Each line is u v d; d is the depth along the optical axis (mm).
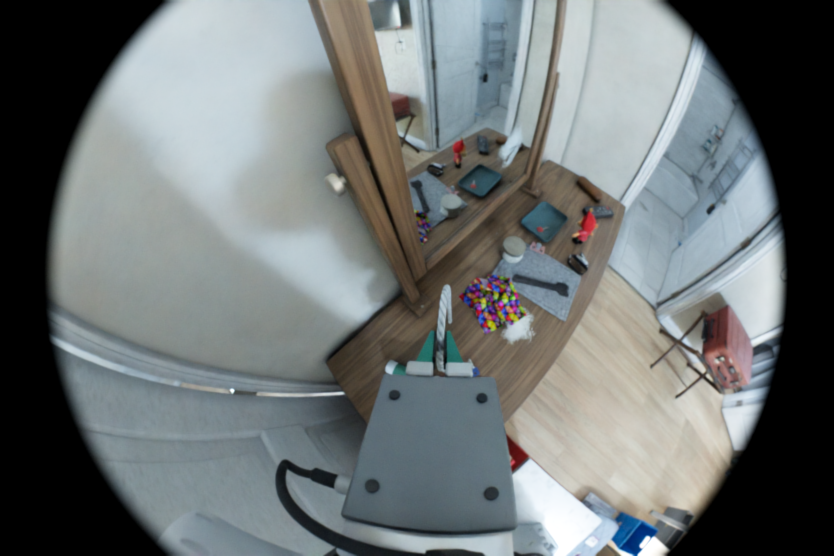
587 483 663
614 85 481
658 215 1448
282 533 144
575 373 1079
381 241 341
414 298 584
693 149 862
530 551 150
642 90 370
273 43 102
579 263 568
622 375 955
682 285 778
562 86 526
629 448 669
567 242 625
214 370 289
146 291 135
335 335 568
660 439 571
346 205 338
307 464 369
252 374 396
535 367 473
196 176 139
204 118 108
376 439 78
